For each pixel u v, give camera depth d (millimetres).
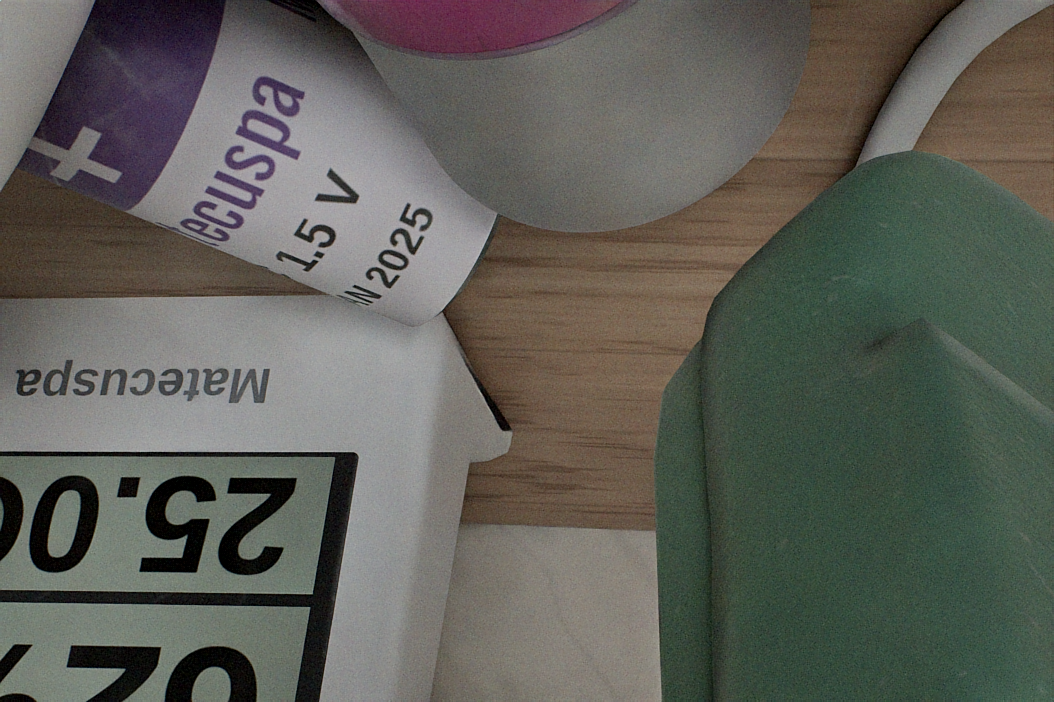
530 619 367
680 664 80
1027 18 253
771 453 81
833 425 80
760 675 74
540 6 196
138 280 321
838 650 72
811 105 270
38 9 187
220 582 302
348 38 257
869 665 70
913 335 80
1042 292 94
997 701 66
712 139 220
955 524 72
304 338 316
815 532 76
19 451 318
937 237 90
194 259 314
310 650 297
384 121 255
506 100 209
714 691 76
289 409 312
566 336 319
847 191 91
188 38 246
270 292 319
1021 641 68
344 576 301
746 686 74
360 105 254
